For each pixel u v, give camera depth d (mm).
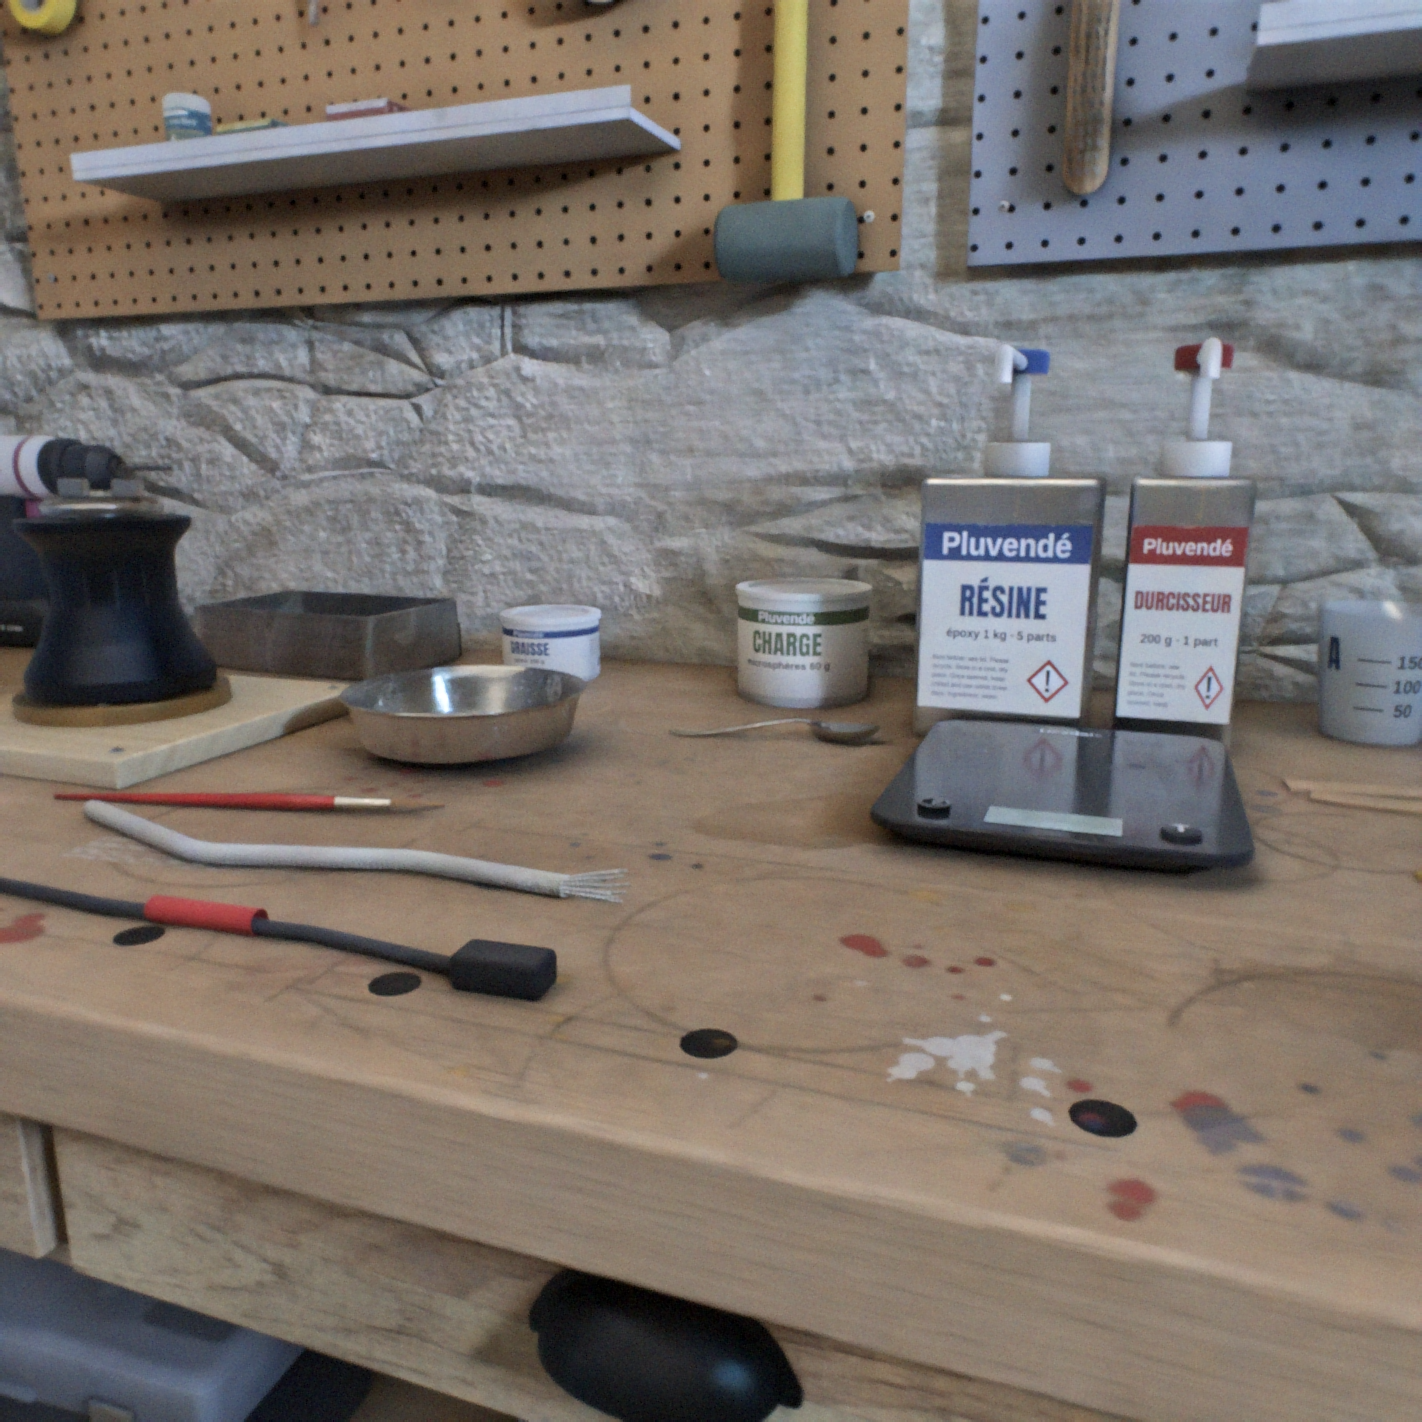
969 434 894
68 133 1109
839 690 837
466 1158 336
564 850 539
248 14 1012
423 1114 339
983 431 890
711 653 1012
